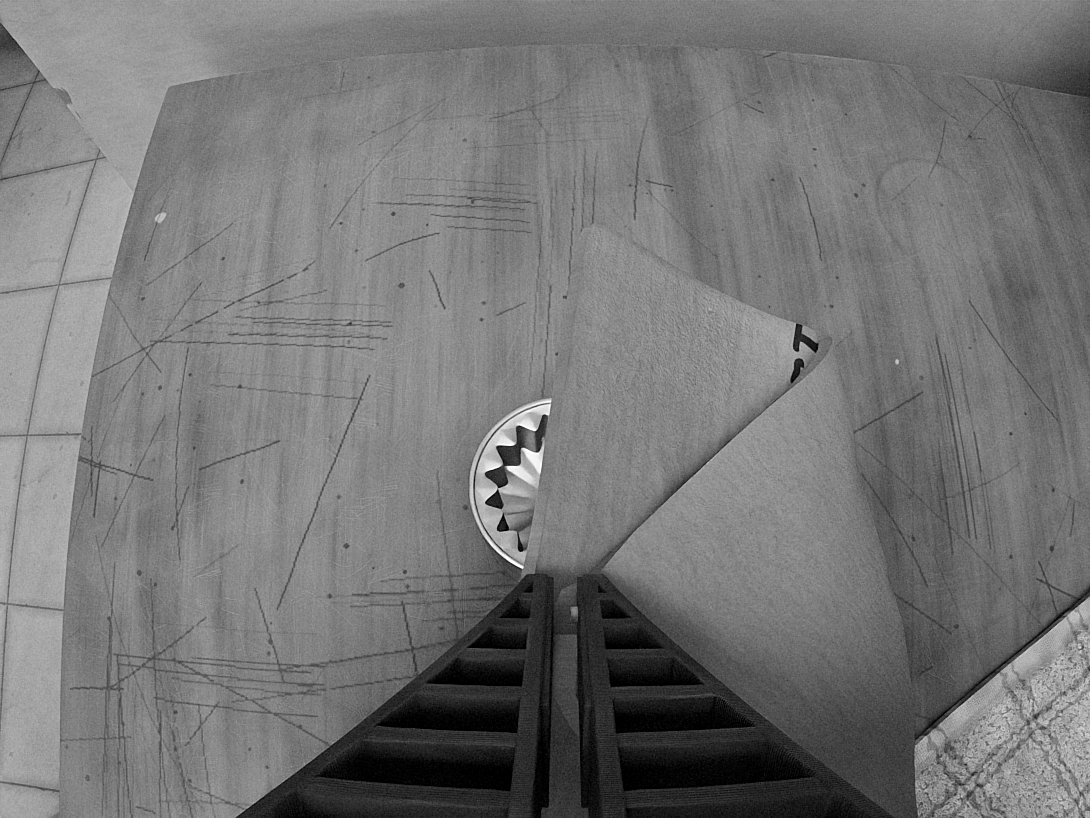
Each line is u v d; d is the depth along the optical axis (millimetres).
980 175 262
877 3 283
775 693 139
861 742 135
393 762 79
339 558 217
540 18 305
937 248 250
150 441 230
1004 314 241
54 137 1421
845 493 169
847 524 166
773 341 201
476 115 270
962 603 209
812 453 167
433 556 217
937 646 205
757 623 147
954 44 300
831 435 173
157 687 204
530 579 134
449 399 233
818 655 146
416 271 248
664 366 183
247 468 227
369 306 244
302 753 198
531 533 154
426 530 220
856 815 62
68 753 195
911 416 229
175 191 263
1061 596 207
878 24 296
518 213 255
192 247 254
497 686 92
